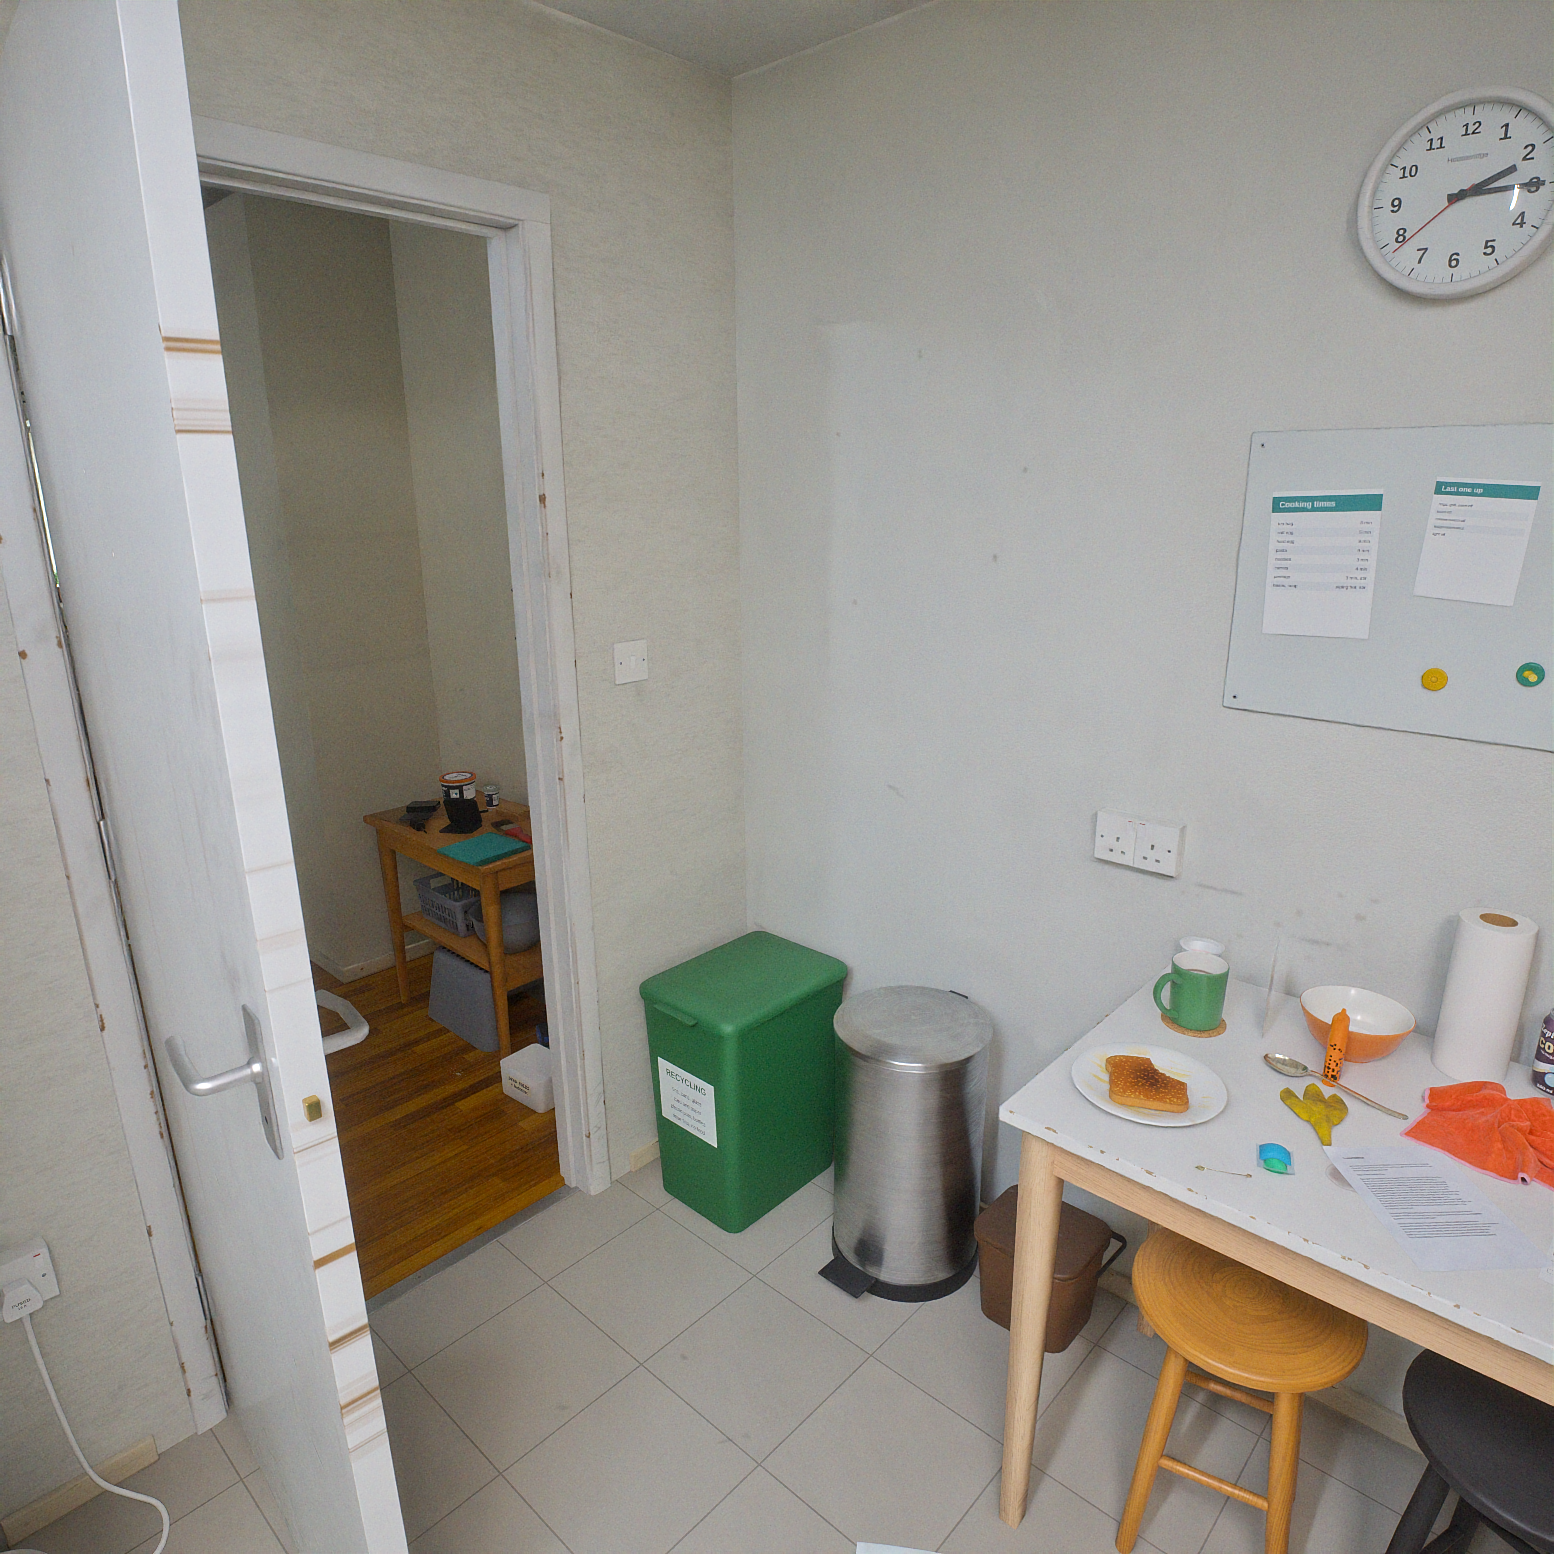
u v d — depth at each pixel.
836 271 1.936
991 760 1.932
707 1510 1.561
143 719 1.053
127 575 0.974
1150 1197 1.242
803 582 2.159
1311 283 1.402
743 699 2.358
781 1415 1.727
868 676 2.093
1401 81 1.280
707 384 2.109
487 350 2.754
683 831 2.297
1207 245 1.483
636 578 2.065
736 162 2.042
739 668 2.334
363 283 2.938
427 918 3.089
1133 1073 1.364
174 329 0.725
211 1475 1.612
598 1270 2.061
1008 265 1.700
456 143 1.623
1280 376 1.455
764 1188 2.191
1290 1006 1.579
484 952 2.871
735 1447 1.668
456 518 3.036
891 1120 1.870
